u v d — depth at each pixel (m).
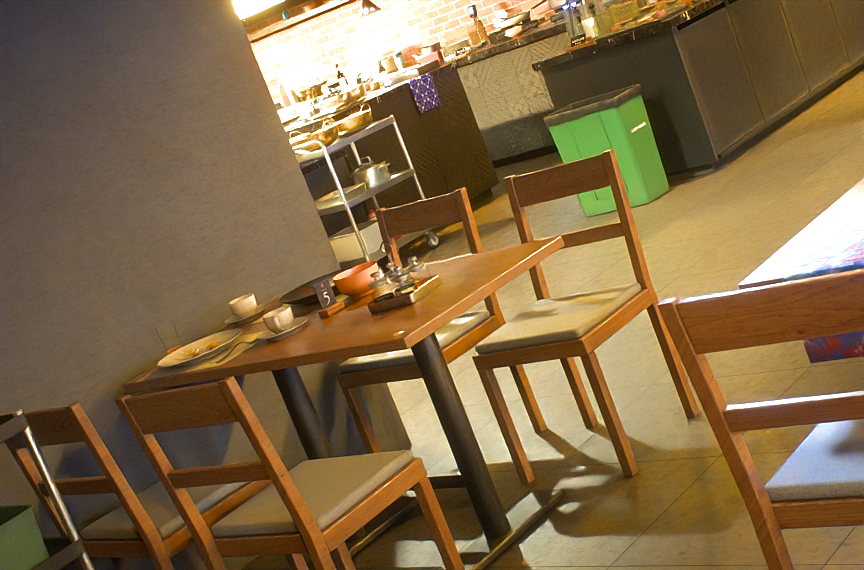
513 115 11.405
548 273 7.151
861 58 9.487
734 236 6.438
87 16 4.488
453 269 4.030
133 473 4.369
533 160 11.388
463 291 3.687
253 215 4.856
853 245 2.732
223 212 4.765
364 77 14.803
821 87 9.027
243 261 4.796
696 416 4.392
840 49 9.293
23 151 4.256
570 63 8.364
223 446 4.627
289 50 15.950
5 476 4.064
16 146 4.241
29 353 4.174
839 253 2.716
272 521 3.390
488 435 4.986
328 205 8.757
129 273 4.463
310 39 15.689
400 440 5.201
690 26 8.023
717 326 2.358
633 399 4.773
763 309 2.292
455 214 4.729
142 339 4.462
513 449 4.357
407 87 9.833
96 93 4.471
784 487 2.502
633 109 7.891
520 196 4.531
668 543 3.591
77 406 3.552
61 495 3.825
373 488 3.426
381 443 5.131
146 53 4.632
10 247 4.179
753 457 3.916
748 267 5.838
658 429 4.407
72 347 4.279
